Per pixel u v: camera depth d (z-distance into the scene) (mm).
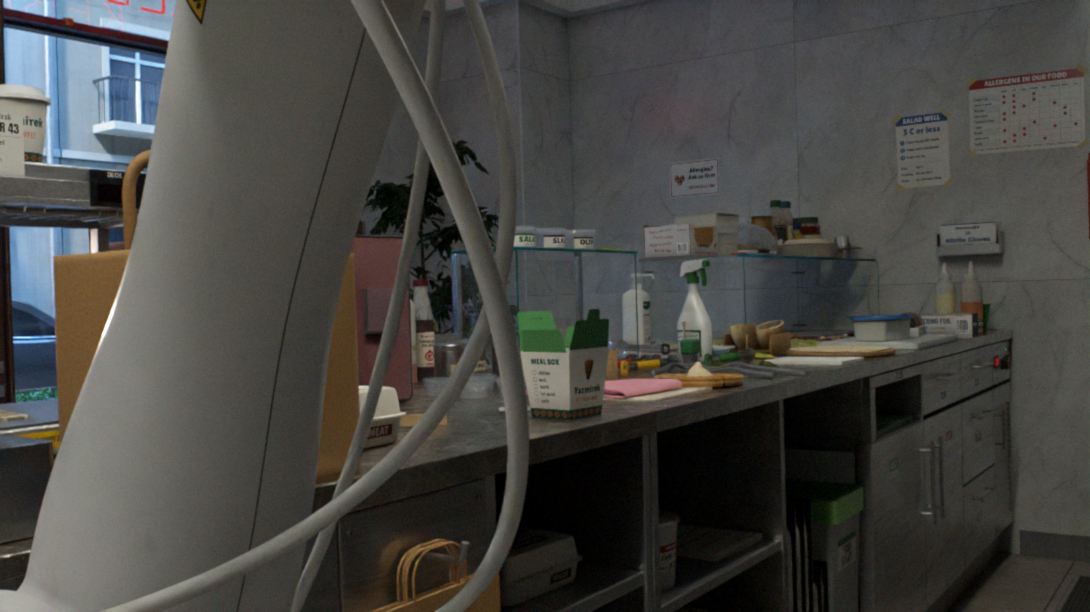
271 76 405
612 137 5043
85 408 439
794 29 4484
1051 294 3912
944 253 4057
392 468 376
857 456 2566
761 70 4580
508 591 1438
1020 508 3996
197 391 424
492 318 288
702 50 4746
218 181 414
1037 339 3946
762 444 2083
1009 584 3610
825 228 4429
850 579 2485
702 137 4759
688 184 4802
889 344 2954
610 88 5042
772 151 4561
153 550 424
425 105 259
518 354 297
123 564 424
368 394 512
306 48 406
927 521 2963
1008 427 3962
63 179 1301
